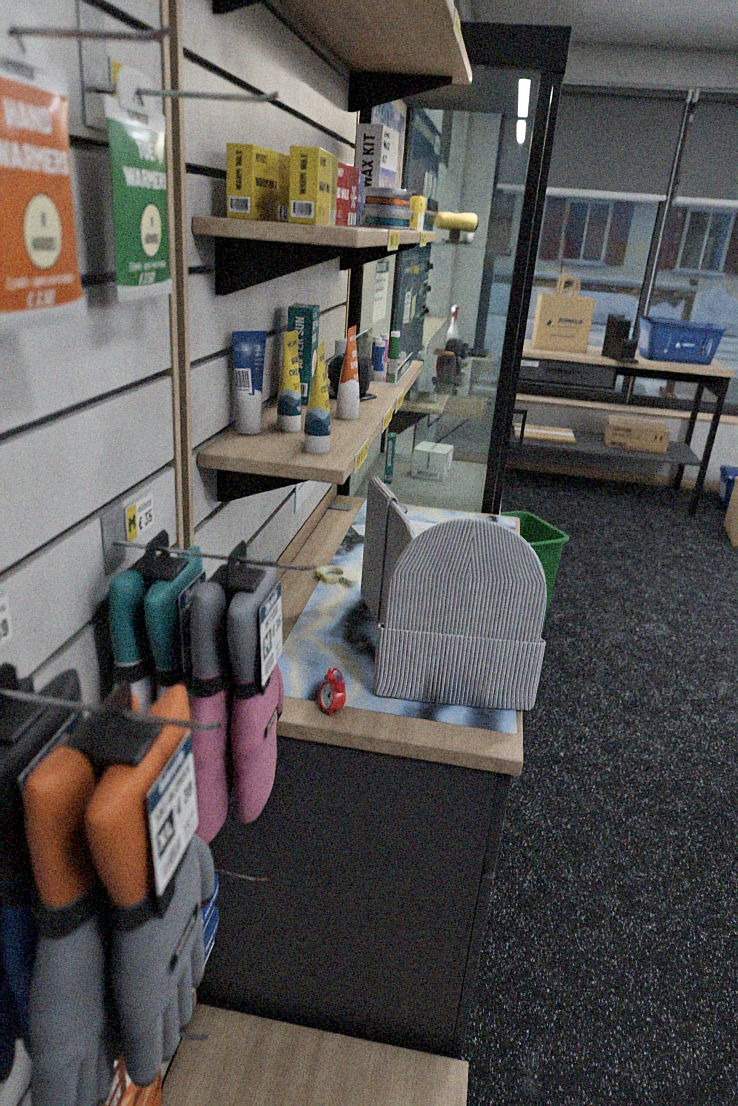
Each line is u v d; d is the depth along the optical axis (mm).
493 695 1045
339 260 1529
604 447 4634
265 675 732
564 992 1614
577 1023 1553
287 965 1176
